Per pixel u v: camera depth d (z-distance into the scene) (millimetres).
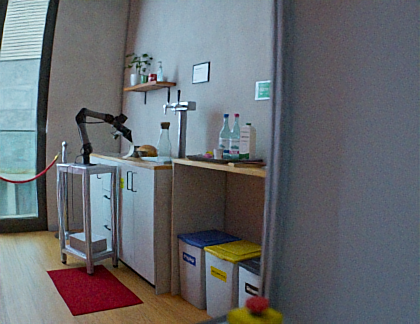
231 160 2049
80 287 2351
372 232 526
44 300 2063
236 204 2511
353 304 547
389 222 502
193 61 2923
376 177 521
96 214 3269
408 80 470
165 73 3291
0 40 3125
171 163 2527
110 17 3883
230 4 2534
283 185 662
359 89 541
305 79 628
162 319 2034
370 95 525
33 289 2194
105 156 3024
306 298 629
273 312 581
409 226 474
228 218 2582
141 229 2480
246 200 2429
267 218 670
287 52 644
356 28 536
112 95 4023
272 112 655
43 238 3389
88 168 2531
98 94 3914
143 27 3690
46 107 3579
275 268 678
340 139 574
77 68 3720
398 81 484
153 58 3486
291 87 655
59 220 2743
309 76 621
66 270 2629
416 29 450
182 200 2382
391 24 484
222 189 2582
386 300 498
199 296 2196
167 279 2429
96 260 2635
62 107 3664
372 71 519
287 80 648
